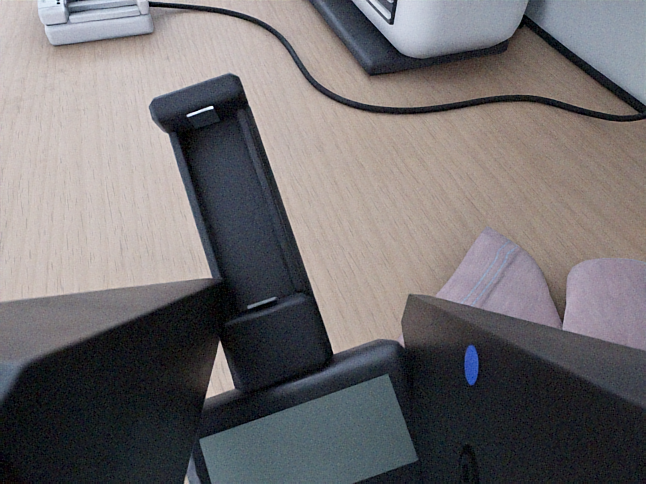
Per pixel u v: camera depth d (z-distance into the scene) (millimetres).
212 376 211
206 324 103
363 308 237
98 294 76
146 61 371
